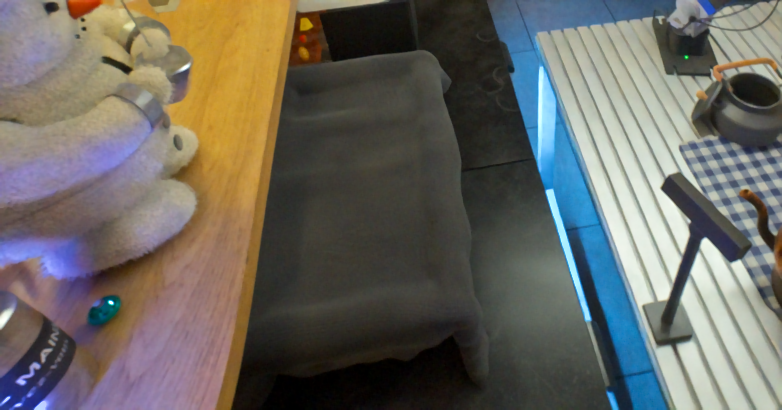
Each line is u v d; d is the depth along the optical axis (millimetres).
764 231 896
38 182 518
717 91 1152
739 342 863
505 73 1309
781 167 1112
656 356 852
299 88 1144
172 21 1077
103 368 599
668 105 1261
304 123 1070
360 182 963
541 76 1537
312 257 855
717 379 826
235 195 752
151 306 639
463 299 774
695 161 1134
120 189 629
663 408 1515
